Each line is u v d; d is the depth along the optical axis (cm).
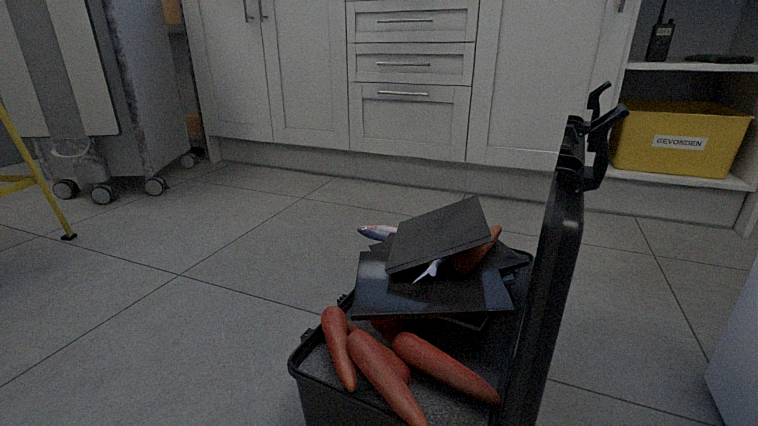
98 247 115.8
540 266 31.2
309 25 150.3
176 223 131.4
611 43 115.3
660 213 132.5
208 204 147.1
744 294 59.8
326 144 166.2
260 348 77.1
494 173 149.4
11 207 144.5
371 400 50.8
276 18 154.6
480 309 53.0
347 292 94.6
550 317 33.5
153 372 71.5
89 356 75.2
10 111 128.7
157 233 124.4
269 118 172.6
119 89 138.6
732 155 118.6
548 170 135.3
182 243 118.1
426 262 57.7
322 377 54.4
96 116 132.0
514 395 37.0
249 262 107.7
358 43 144.8
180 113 180.9
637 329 82.2
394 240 70.7
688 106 147.0
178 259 109.3
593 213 138.9
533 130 133.1
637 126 125.0
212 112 184.0
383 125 153.7
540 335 34.6
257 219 134.4
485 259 63.8
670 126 121.6
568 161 39.9
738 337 59.5
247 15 153.9
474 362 56.9
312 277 100.7
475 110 137.3
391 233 83.3
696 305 89.7
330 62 152.6
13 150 195.0
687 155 122.9
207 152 204.3
